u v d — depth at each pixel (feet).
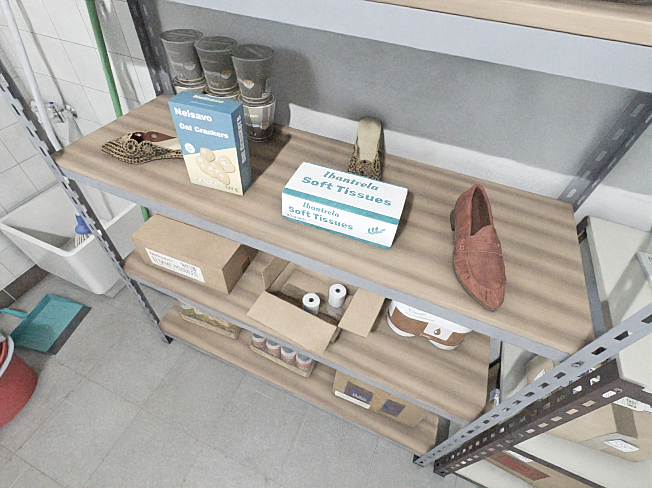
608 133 2.168
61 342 4.806
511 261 2.104
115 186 2.457
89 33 3.379
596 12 0.877
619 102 2.091
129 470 3.836
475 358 3.097
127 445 4.000
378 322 3.298
